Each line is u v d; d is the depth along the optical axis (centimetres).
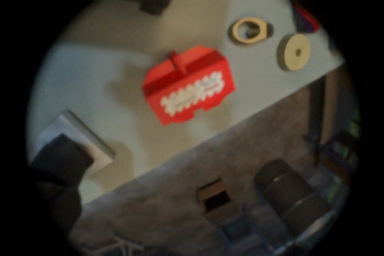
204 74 13.6
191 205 164.3
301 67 19.3
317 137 162.7
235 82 19.8
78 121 16.7
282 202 127.5
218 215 126.6
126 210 142.2
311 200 112.7
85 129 17.2
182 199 154.2
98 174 21.8
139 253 202.3
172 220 171.8
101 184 23.0
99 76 15.3
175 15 14.2
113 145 20.0
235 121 23.2
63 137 15.3
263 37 15.8
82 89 15.4
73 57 13.6
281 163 154.0
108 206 133.1
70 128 15.6
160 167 123.7
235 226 230.1
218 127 23.0
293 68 19.1
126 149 20.9
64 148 14.7
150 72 14.2
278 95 22.7
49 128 14.9
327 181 251.8
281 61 18.9
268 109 120.9
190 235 206.2
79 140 16.6
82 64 14.2
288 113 129.4
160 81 14.2
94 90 15.9
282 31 17.5
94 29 12.9
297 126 142.0
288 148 156.6
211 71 13.6
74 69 14.2
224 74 14.1
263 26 15.2
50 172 11.6
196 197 158.5
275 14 16.2
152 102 13.7
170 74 14.4
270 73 20.4
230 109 21.8
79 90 15.4
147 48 15.2
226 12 15.1
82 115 16.9
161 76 14.6
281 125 134.9
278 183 138.1
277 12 16.1
